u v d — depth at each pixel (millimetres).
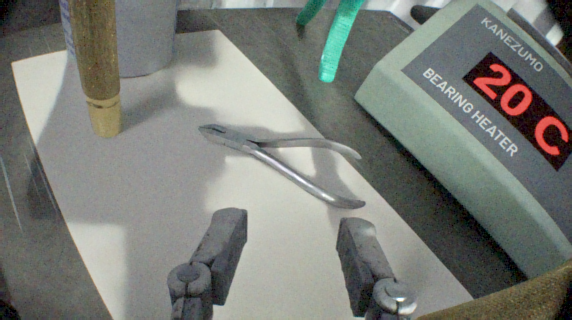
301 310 139
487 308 88
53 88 165
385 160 240
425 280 176
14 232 112
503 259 219
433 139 217
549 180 180
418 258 185
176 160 167
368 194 206
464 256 204
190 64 226
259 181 178
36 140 141
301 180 181
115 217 134
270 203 171
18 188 124
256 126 208
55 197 128
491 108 200
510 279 207
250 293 135
